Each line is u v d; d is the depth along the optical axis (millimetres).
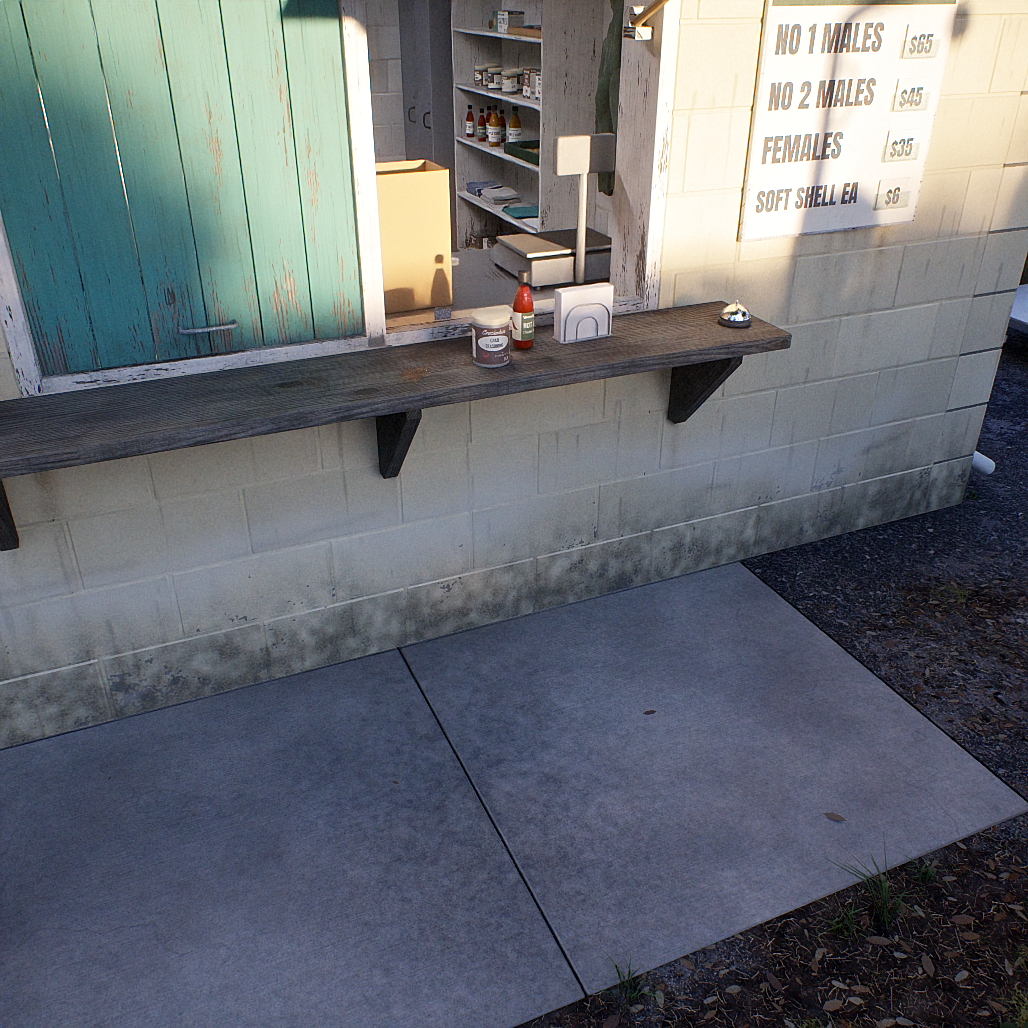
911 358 3133
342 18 2003
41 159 1905
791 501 3207
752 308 2777
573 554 2923
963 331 3175
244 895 2054
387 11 6270
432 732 2496
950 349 3189
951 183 2870
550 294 2758
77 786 2327
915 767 2392
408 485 2576
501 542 2792
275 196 2116
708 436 2931
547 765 2394
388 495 2565
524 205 5901
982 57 2708
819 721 2538
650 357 2316
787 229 2679
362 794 2307
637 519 2966
